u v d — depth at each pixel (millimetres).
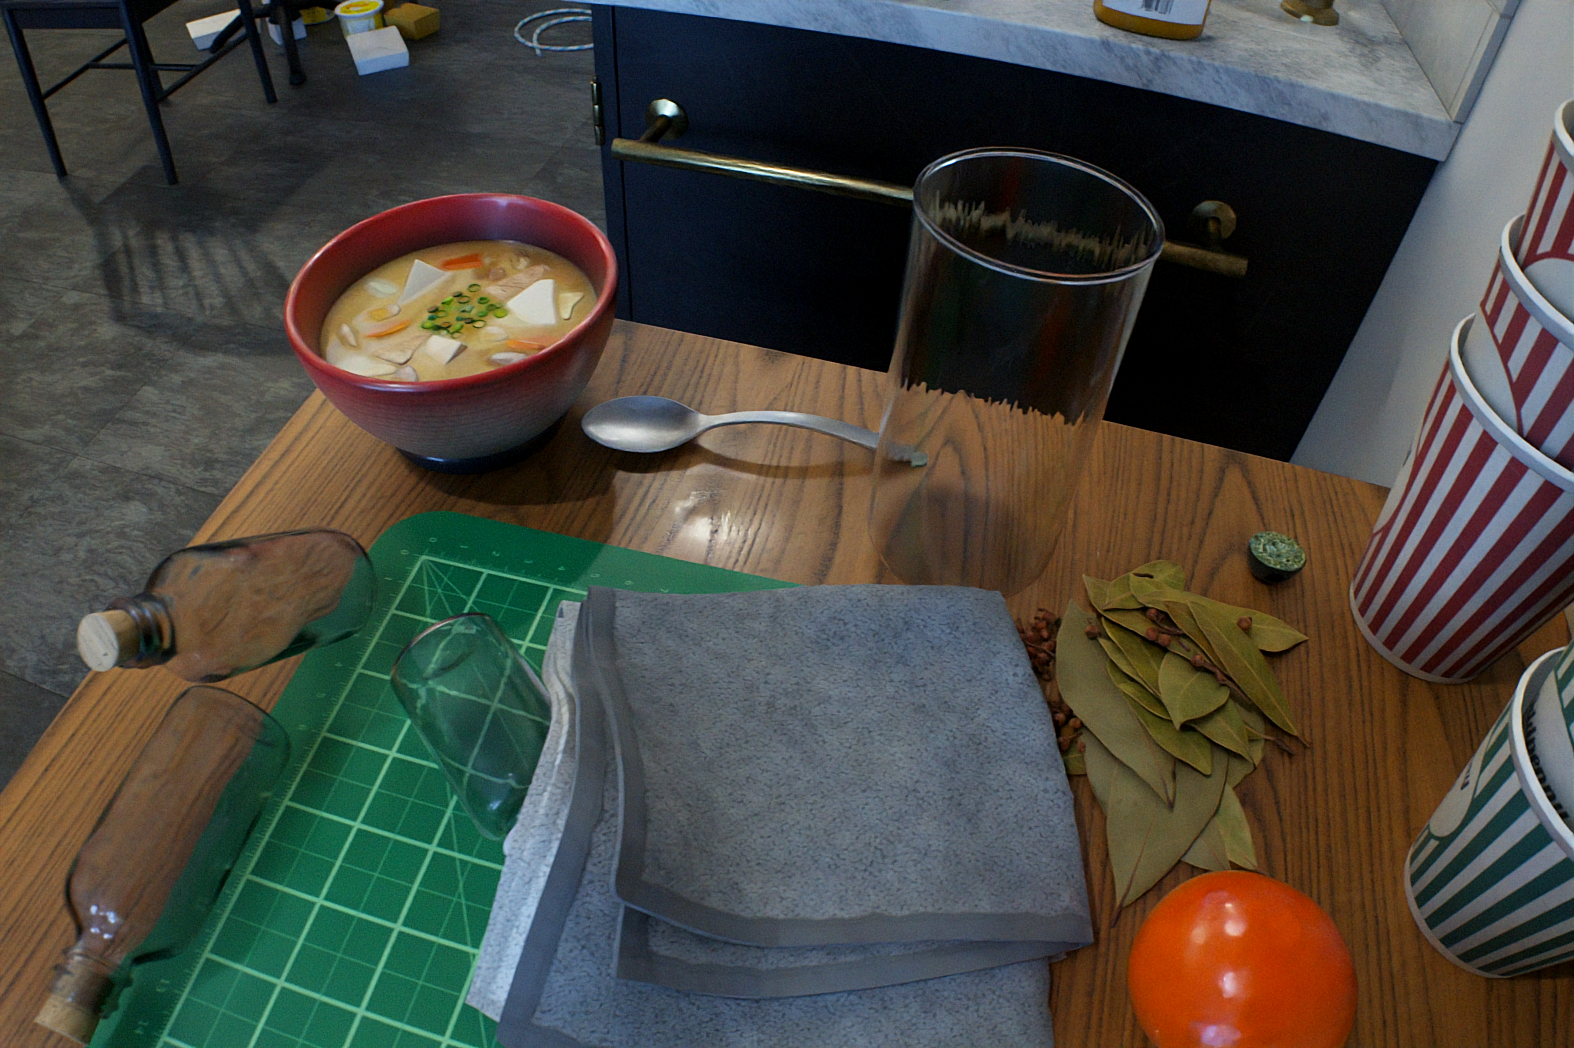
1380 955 271
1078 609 355
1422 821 302
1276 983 215
